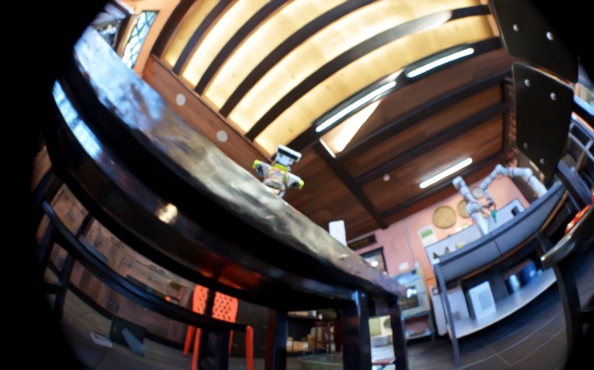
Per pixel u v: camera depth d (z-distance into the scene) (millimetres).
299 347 1864
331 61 1424
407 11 951
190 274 531
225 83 1700
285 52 1319
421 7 842
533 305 488
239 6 877
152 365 244
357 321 520
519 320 480
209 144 263
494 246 980
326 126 1972
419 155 2230
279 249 360
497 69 966
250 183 323
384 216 3319
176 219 219
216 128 1911
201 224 261
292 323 2336
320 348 1987
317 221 3515
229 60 1342
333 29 1287
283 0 814
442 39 1135
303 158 2384
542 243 902
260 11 883
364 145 2153
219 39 1186
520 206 1333
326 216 3394
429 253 2121
